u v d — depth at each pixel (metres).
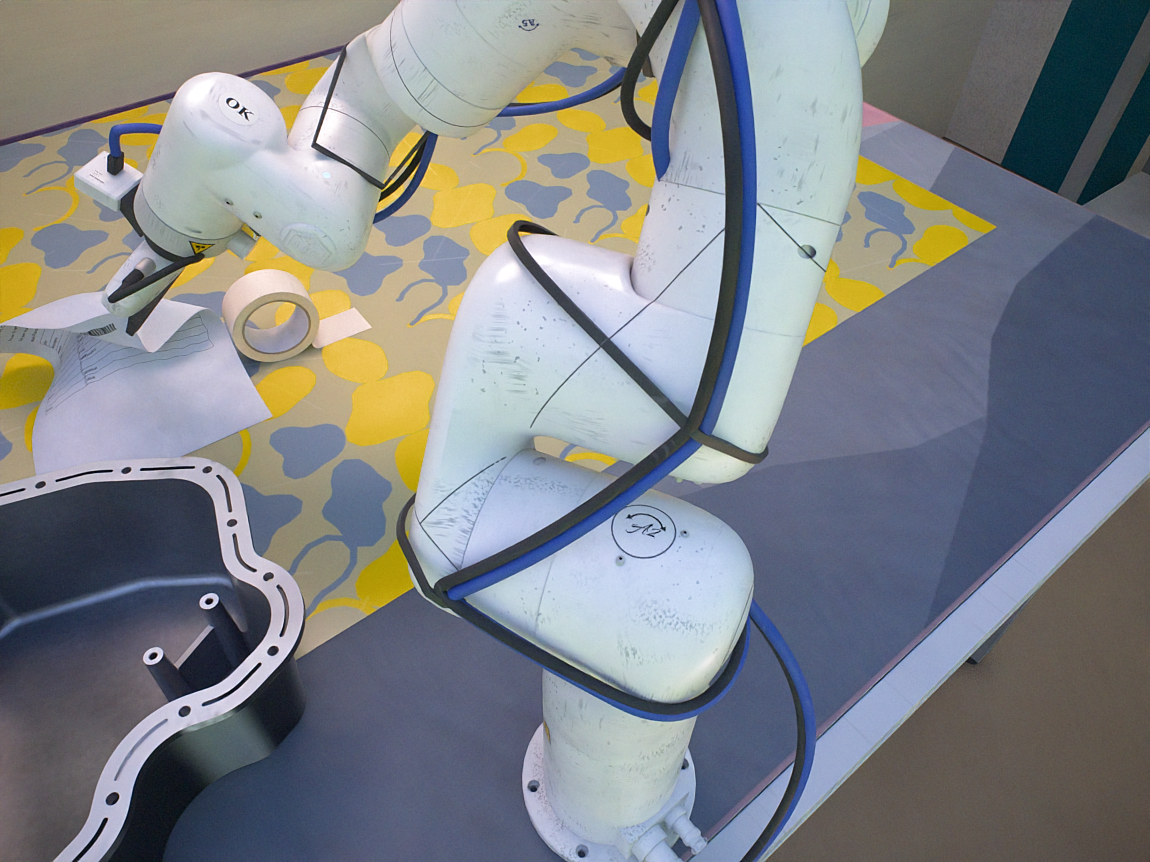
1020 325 0.987
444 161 1.200
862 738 0.650
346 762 0.624
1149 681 1.670
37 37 1.259
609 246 1.071
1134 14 2.481
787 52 0.317
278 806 0.602
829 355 0.943
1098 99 2.658
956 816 1.485
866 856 1.437
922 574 0.749
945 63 2.836
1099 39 2.584
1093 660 1.698
